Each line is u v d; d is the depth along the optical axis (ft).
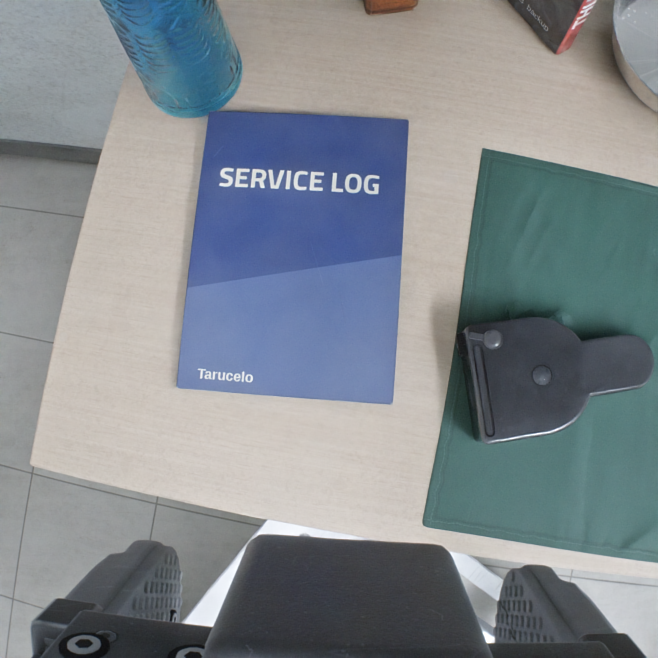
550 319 1.338
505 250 1.456
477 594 4.070
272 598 0.236
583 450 1.384
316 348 1.397
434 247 1.466
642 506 1.360
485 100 1.515
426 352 1.433
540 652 0.320
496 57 1.531
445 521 1.375
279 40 1.560
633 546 1.348
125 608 0.395
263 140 1.472
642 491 1.365
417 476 1.394
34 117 3.874
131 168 1.525
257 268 1.428
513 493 1.378
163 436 1.428
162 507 4.234
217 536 4.193
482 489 1.382
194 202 1.505
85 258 1.497
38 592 4.175
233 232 1.443
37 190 4.604
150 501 4.242
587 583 4.046
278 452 1.414
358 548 0.293
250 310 1.415
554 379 1.314
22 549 4.223
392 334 1.395
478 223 1.468
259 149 1.469
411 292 1.454
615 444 1.383
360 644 0.205
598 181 1.472
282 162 1.462
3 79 3.336
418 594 0.246
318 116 1.476
